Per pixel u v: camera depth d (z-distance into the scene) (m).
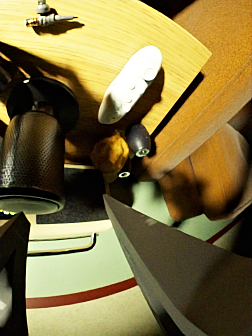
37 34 0.085
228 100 0.193
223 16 0.130
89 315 0.205
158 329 0.217
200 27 0.180
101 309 0.224
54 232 0.185
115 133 0.244
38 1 0.055
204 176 0.345
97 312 0.216
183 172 0.396
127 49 0.123
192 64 0.147
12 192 0.067
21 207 0.085
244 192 0.325
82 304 0.218
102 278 0.275
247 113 0.473
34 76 0.122
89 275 0.269
